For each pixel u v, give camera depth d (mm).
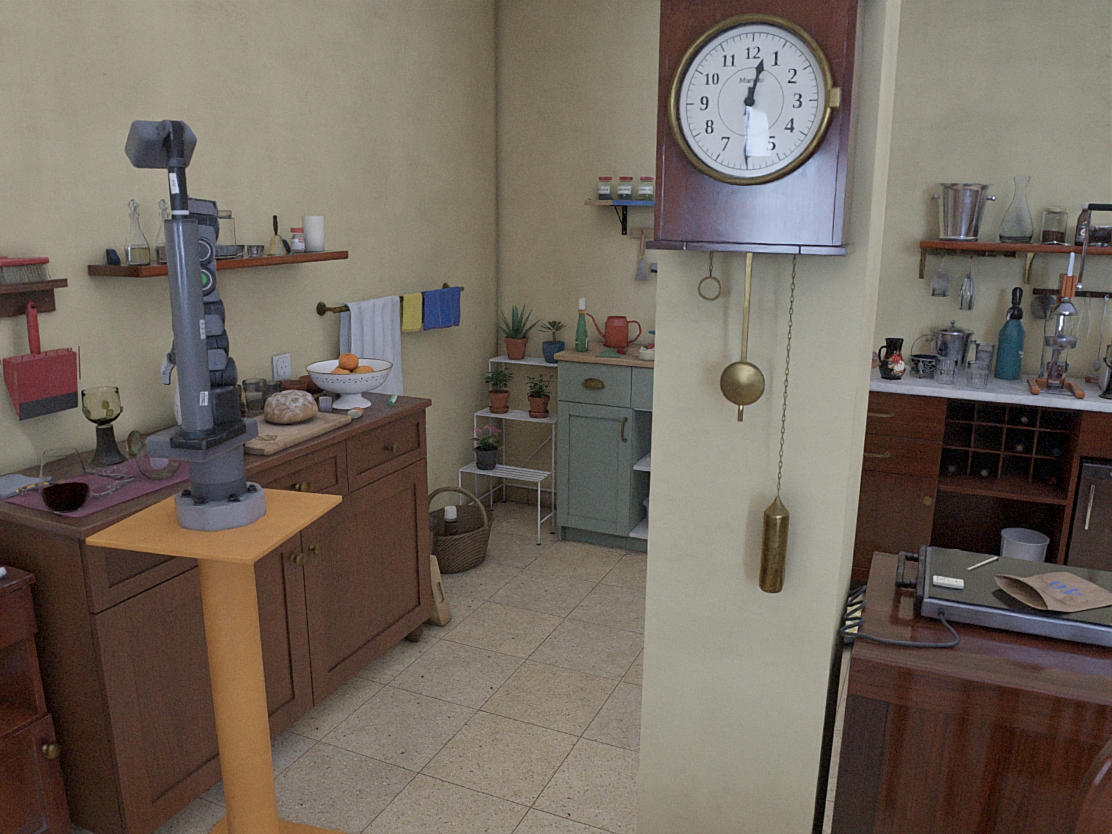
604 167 3859
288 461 2225
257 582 2172
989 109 3202
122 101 2189
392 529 2719
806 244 1104
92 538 1523
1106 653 1297
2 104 1899
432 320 3523
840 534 1272
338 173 3018
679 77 1105
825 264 1200
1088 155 3102
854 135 1111
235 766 1718
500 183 4079
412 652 2918
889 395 3141
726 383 1225
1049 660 1279
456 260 3820
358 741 2423
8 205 1941
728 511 1335
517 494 4392
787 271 1223
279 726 2291
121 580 1786
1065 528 3011
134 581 1808
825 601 1302
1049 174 3167
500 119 4010
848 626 1384
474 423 4037
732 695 1399
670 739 1463
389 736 2449
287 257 2539
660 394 1339
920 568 1506
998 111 3191
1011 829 1259
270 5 2627
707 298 1234
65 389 2057
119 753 1808
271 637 2241
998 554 3509
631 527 3755
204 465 1569
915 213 3386
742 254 1243
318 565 2381
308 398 2416
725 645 1385
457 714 2562
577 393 3687
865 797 1335
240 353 2678
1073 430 3017
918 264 3421
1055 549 3110
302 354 2946
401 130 3336
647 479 3901
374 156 3197
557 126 3906
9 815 1710
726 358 1285
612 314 3993
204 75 2425
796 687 1351
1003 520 3474
